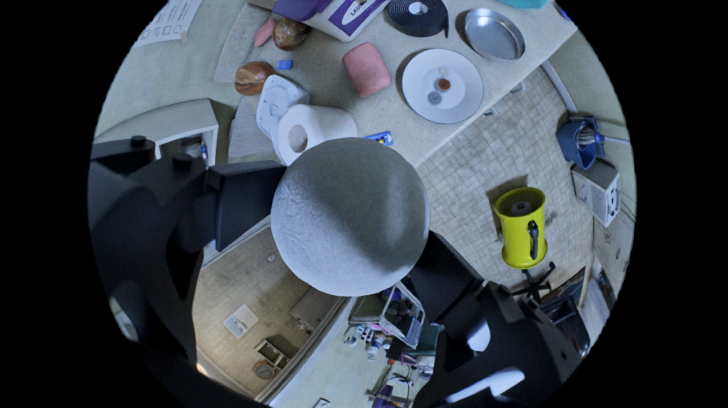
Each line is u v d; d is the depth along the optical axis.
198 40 0.134
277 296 1.796
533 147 0.669
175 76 0.158
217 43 0.197
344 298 1.096
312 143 0.214
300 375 0.508
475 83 0.152
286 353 1.342
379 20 0.172
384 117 0.249
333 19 0.137
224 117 0.470
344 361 0.720
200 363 0.433
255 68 0.253
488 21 0.095
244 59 0.319
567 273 0.629
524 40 0.071
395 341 0.784
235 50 0.263
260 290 1.690
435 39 0.157
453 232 1.182
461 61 0.145
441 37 0.151
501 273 1.072
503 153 0.807
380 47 0.198
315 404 0.393
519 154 0.746
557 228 0.683
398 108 0.233
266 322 1.475
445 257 0.051
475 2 0.082
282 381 0.450
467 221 1.097
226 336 1.006
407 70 0.182
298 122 0.211
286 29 0.190
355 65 0.206
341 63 0.236
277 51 0.273
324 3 0.097
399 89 0.220
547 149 0.604
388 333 0.831
